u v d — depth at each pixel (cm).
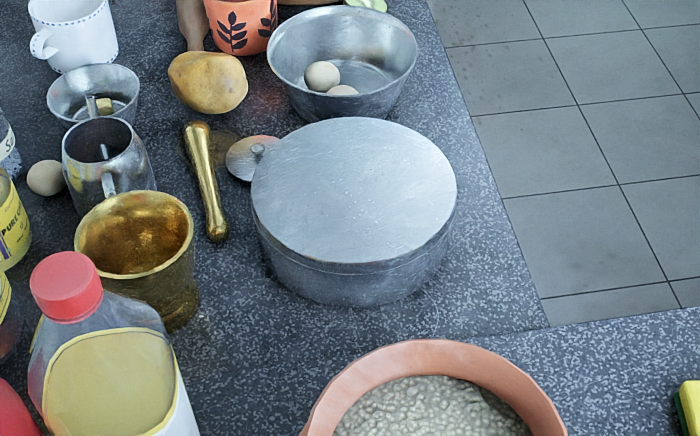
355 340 74.8
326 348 74.2
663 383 69.4
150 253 77.1
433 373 55.4
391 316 76.5
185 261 70.0
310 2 105.1
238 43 99.6
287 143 81.6
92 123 82.8
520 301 77.6
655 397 68.5
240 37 98.9
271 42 93.2
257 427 66.9
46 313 43.1
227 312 76.8
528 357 71.2
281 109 95.8
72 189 80.7
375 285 74.5
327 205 75.8
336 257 72.1
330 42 99.6
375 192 76.9
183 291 73.8
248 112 95.5
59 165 86.2
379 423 55.1
